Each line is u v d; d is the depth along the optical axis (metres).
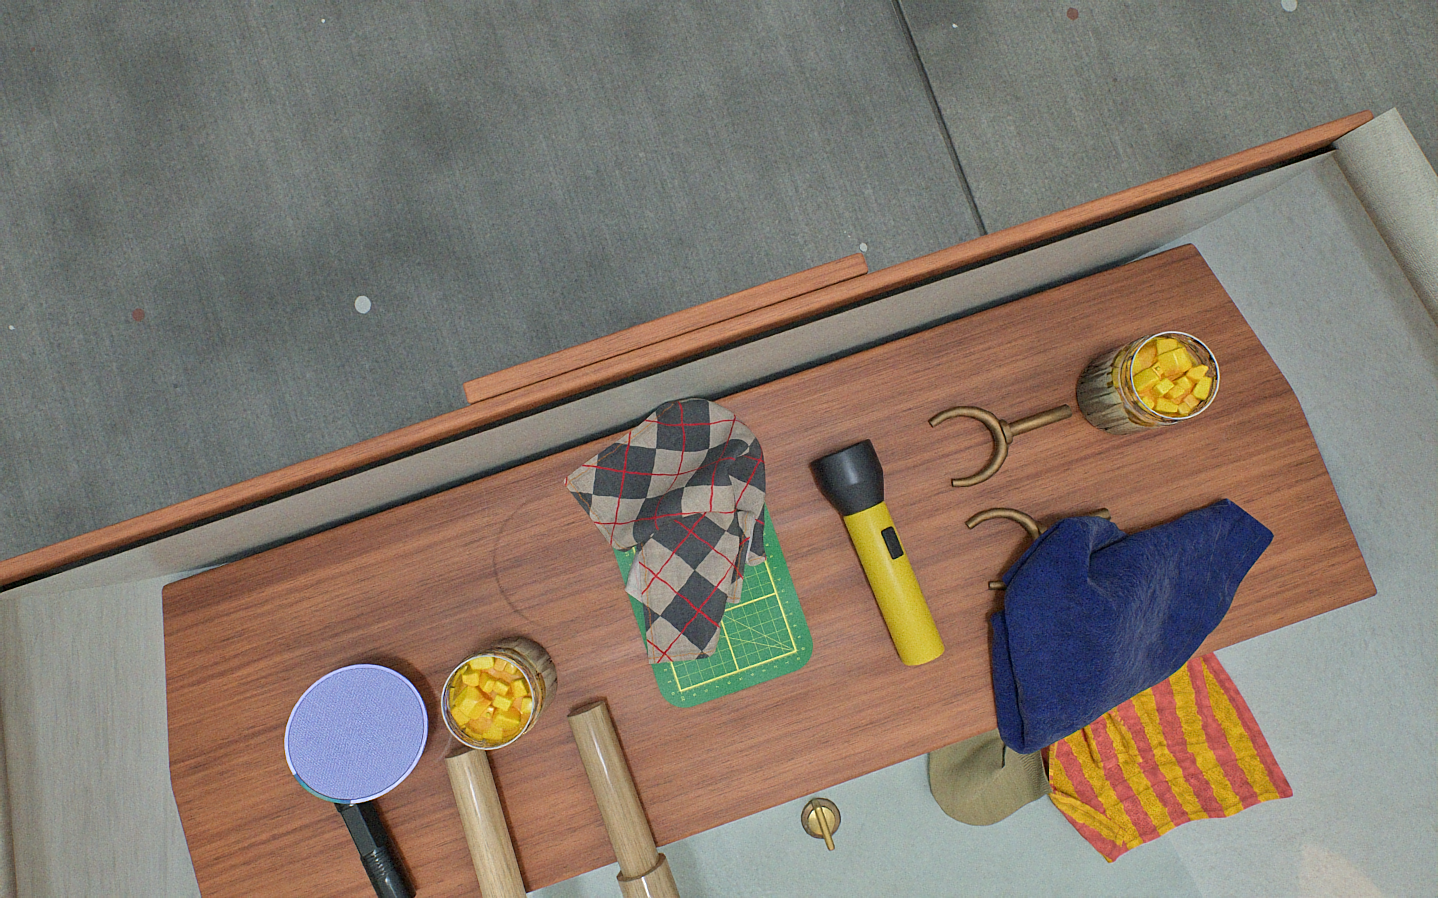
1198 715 0.782
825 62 1.348
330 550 0.643
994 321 0.662
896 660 0.639
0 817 0.494
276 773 0.628
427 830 0.625
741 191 1.328
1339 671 0.715
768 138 1.336
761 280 1.316
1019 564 0.618
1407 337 0.567
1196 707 0.781
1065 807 0.800
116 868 0.581
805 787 0.630
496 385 0.506
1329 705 0.727
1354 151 0.524
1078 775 0.819
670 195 1.327
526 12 1.352
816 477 0.623
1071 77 1.349
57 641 0.561
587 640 0.638
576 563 0.643
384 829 0.613
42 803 0.535
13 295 1.306
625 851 0.590
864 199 1.328
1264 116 1.345
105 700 0.589
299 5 1.350
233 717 0.632
